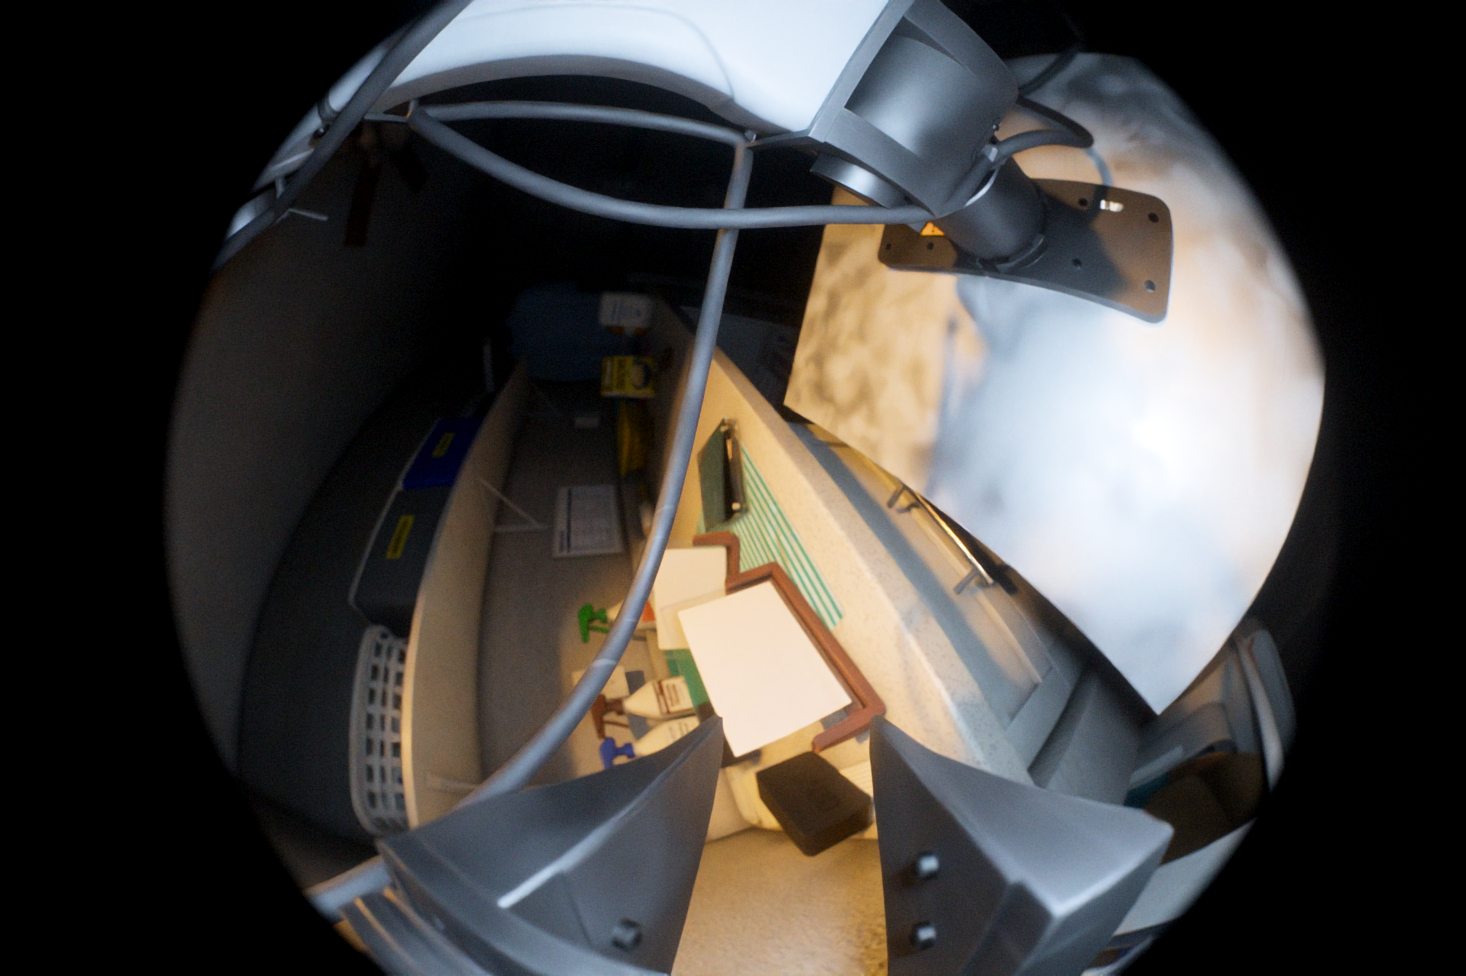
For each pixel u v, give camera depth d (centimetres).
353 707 19.0
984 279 13.7
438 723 31.0
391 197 46.1
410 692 26.7
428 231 93.8
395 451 87.6
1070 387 10.8
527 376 124.1
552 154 148.7
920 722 18.5
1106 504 9.7
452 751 31.6
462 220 128.2
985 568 26.4
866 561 24.7
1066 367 10.7
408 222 70.5
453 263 142.6
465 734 38.5
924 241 15.7
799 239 168.7
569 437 126.6
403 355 114.6
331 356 53.0
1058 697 21.2
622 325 103.6
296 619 28.9
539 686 58.1
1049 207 7.6
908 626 20.8
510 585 73.0
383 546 40.9
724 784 53.2
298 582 34.9
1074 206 6.5
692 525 64.5
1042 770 14.2
